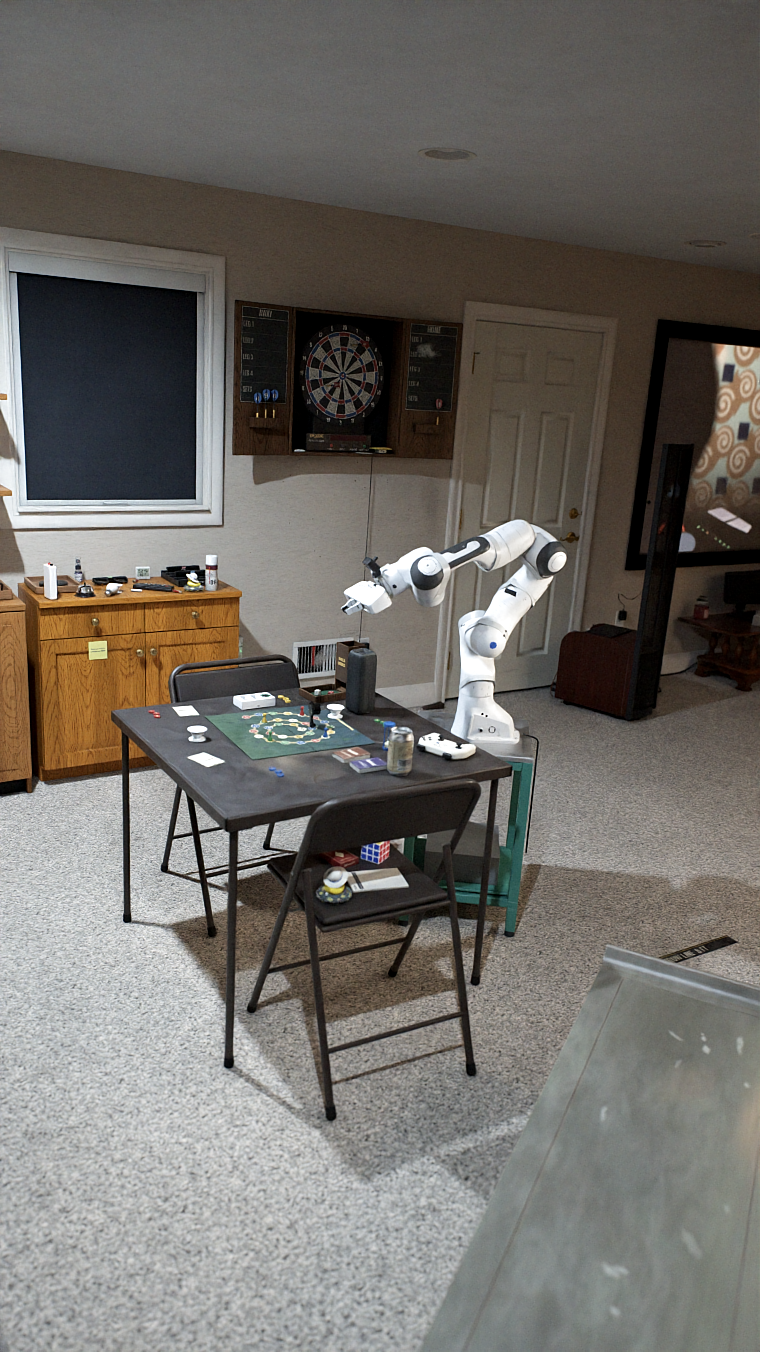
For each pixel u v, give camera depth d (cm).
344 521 500.7
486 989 297.1
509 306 514.1
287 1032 272.1
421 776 265.8
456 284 496.7
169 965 299.2
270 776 259.5
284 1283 197.4
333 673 520.6
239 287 441.5
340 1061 261.9
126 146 360.2
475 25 218.5
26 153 384.7
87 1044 262.5
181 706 309.3
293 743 283.1
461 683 321.0
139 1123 236.4
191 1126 236.4
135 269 417.4
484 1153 233.8
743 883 373.3
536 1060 267.2
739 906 356.0
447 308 497.8
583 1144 188.9
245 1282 197.2
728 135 295.2
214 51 247.4
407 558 297.2
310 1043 268.2
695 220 435.5
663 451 505.7
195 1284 196.1
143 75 271.7
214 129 326.2
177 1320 188.6
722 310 593.0
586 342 548.4
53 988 285.0
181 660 433.0
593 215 437.7
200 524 460.3
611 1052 215.7
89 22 232.9
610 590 608.9
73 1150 227.2
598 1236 168.7
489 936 325.9
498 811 422.9
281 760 270.8
